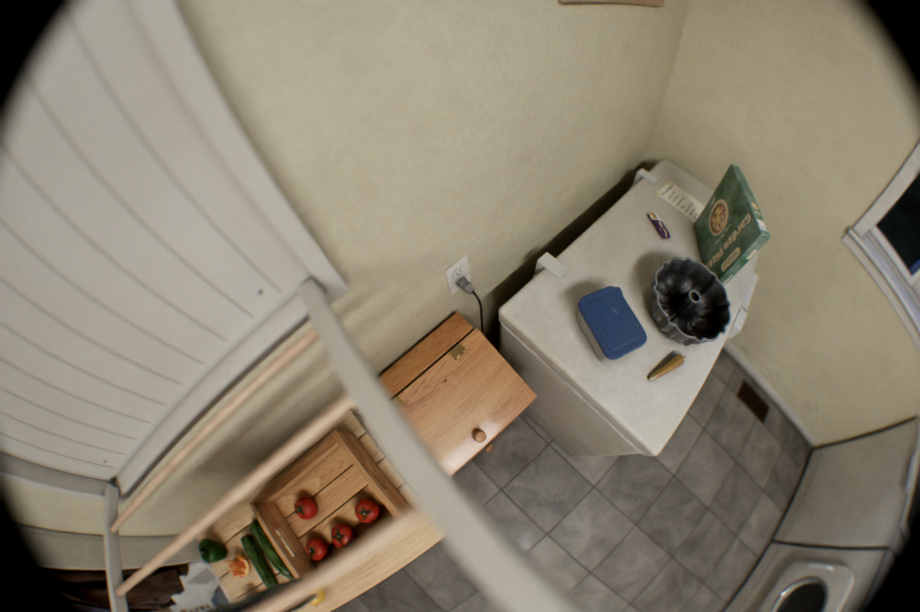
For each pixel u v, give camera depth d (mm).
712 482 1162
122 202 171
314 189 362
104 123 114
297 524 640
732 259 661
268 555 561
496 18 337
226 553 567
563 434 1178
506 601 123
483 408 806
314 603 484
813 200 655
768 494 1026
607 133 836
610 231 931
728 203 686
